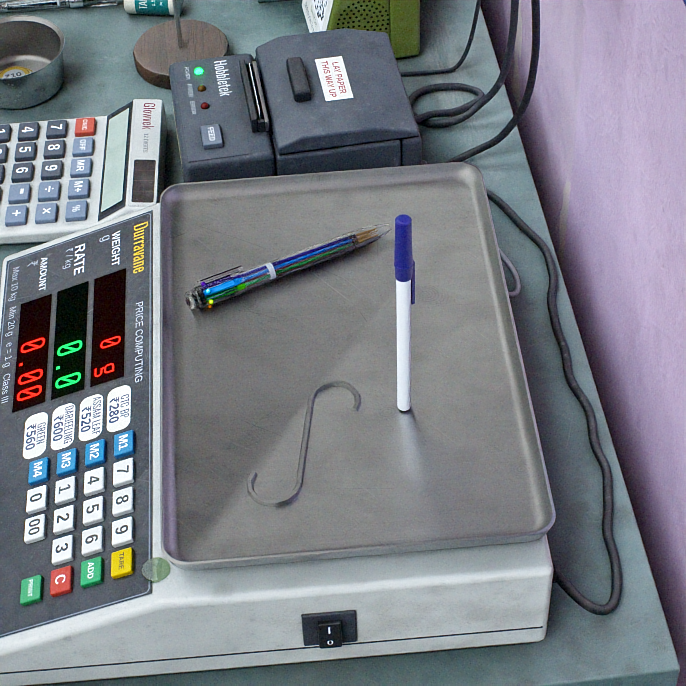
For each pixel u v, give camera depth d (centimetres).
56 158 122.2
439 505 88.0
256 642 89.0
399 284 85.2
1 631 88.5
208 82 116.9
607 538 97.4
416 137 112.6
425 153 123.7
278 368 95.4
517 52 143.3
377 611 87.7
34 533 91.9
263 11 137.4
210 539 86.9
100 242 107.5
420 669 92.1
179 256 102.4
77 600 87.9
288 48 117.7
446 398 93.4
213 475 89.9
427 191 106.0
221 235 103.6
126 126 122.4
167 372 95.0
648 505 112.4
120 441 94.1
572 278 130.4
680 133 94.5
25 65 133.0
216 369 95.5
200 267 101.6
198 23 133.8
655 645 92.7
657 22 96.9
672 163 97.0
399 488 88.9
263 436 91.8
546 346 109.3
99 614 86.7
